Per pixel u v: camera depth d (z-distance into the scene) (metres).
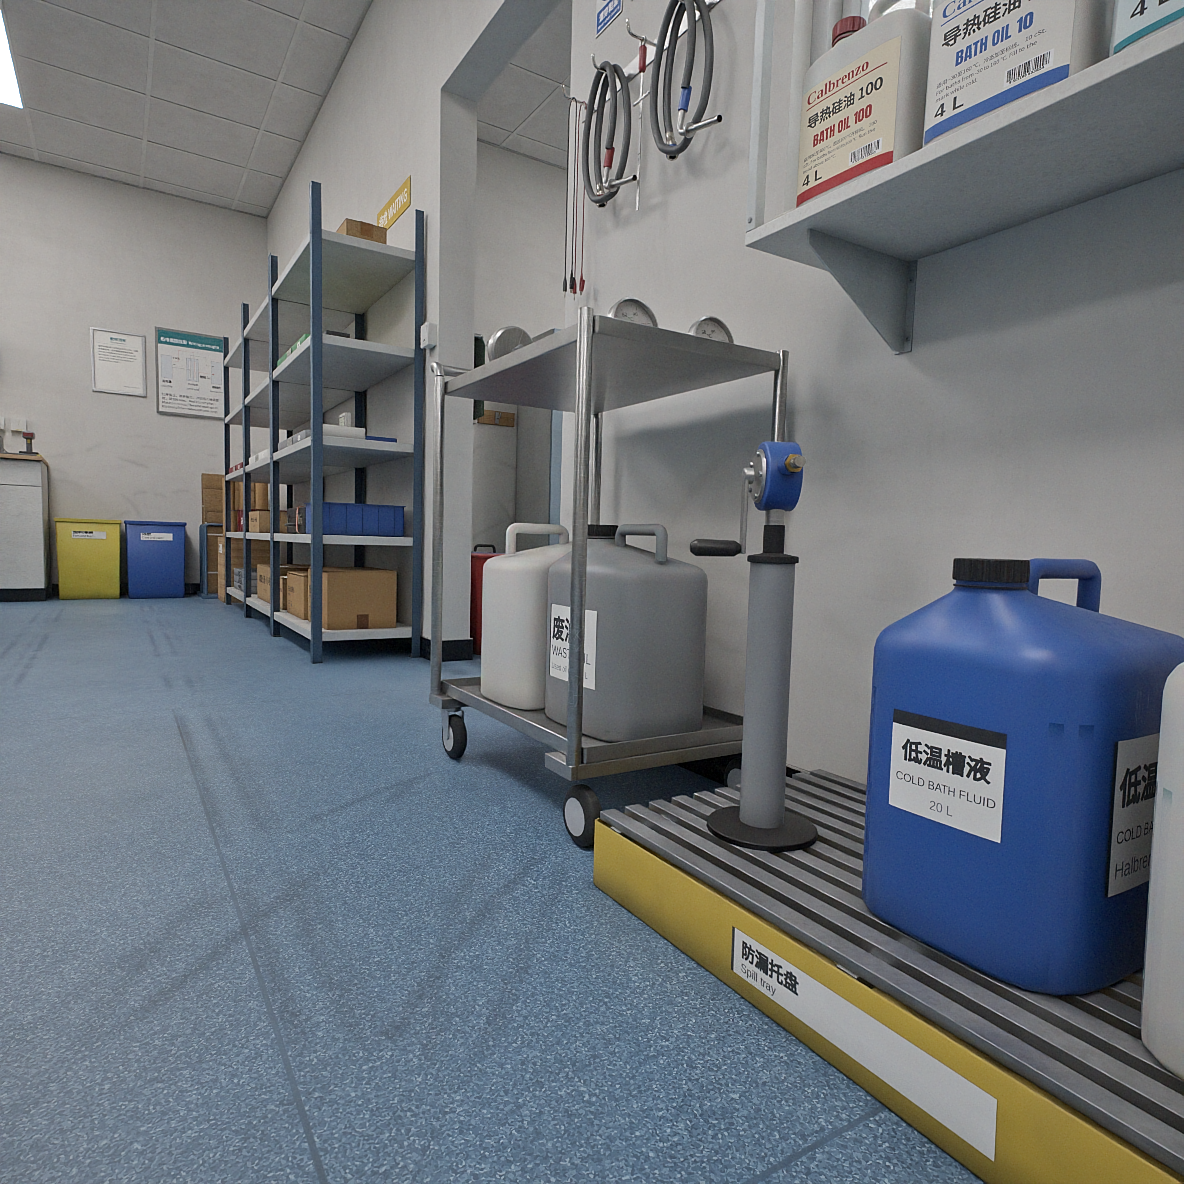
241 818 1.342
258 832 1.281
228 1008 0.811
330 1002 0.824
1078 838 0.670
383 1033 0.775
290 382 3.666
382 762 1.691
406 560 3.356
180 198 5.801
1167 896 0.589
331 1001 0.826
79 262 5.507
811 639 1.401
